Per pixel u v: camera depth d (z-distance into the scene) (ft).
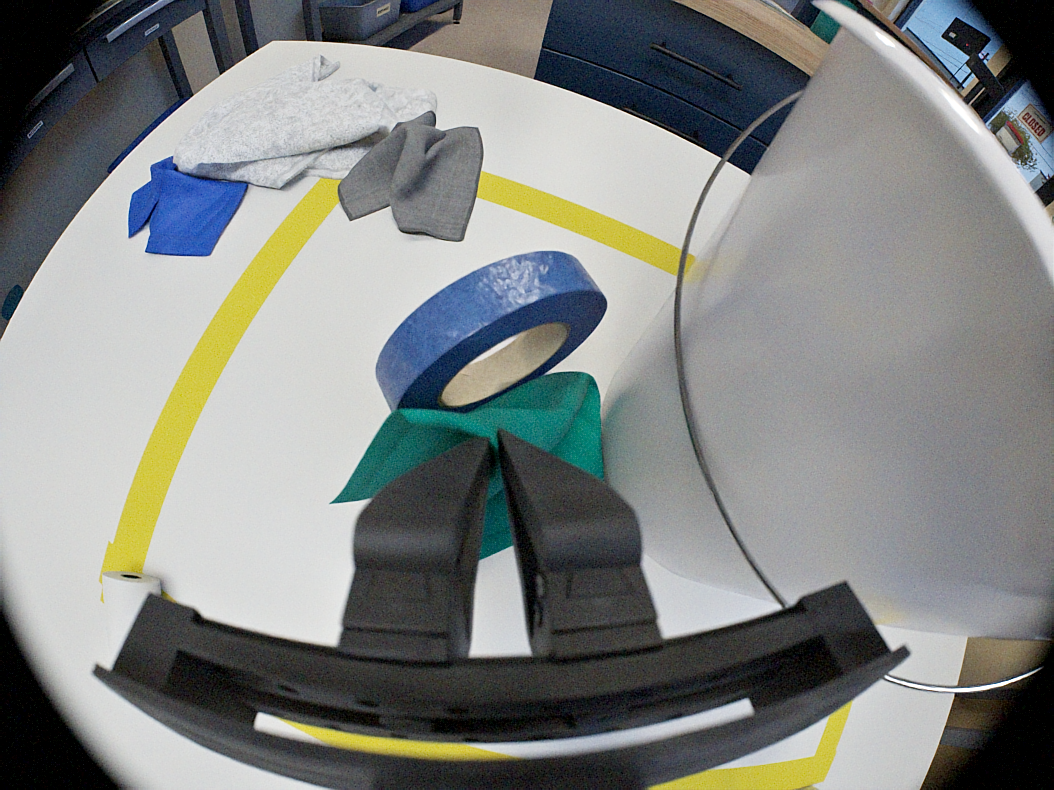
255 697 0.177
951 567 0.166
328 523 0.725
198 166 0.824
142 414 0.683
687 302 0.522
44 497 0.498
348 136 0.953
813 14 1.866
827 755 0.668
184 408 0.720
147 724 0.397
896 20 4.537
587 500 0.260
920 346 0.173
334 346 0.859
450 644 0.191
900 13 4.286
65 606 0.422
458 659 0.181
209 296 0.828
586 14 1.558
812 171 0.253
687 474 0.510
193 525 0.641
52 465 0.538
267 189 0.980
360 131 0.949
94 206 0.817
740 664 0.169
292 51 1.311
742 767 0.648
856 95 0.185
